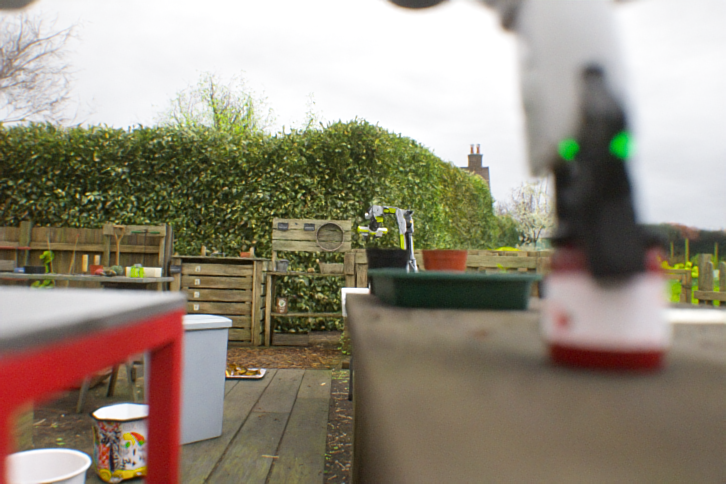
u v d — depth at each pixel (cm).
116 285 295.5
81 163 734.5
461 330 48.8
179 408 58.7
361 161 770.2
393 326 51.0
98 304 40.5
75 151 728.2
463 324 54.8
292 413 314.9
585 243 27.3
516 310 78.4
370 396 23.1
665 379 26.4
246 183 754.2
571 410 20.1
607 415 19.4
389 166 828.7
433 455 14.8
